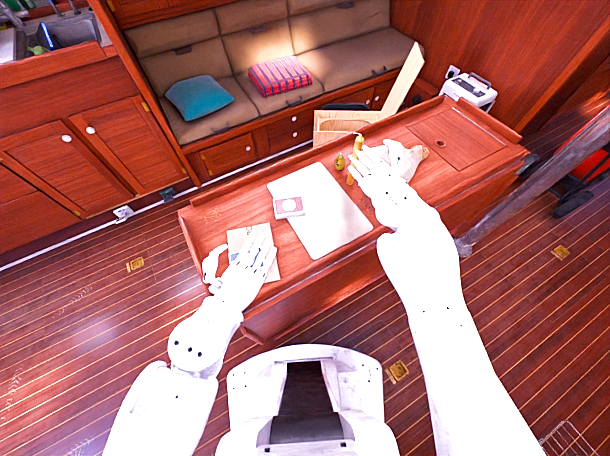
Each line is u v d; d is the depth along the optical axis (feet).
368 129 2.961
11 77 2.980
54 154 3.846
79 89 3.436
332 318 4.266
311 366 2.502
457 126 3.043
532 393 3.652
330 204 2.483
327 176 2.667
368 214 2.431
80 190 4.487
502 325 4.137
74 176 4.247
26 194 4.066
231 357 4.002
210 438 3.489
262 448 0.867
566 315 4.186
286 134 5.881
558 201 4.969
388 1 6.295
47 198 4.281
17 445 3.486
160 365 1.092
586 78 5.235
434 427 0.977
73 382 3.870
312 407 1.563
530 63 4.527
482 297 4.377
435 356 0.997
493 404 0.860
